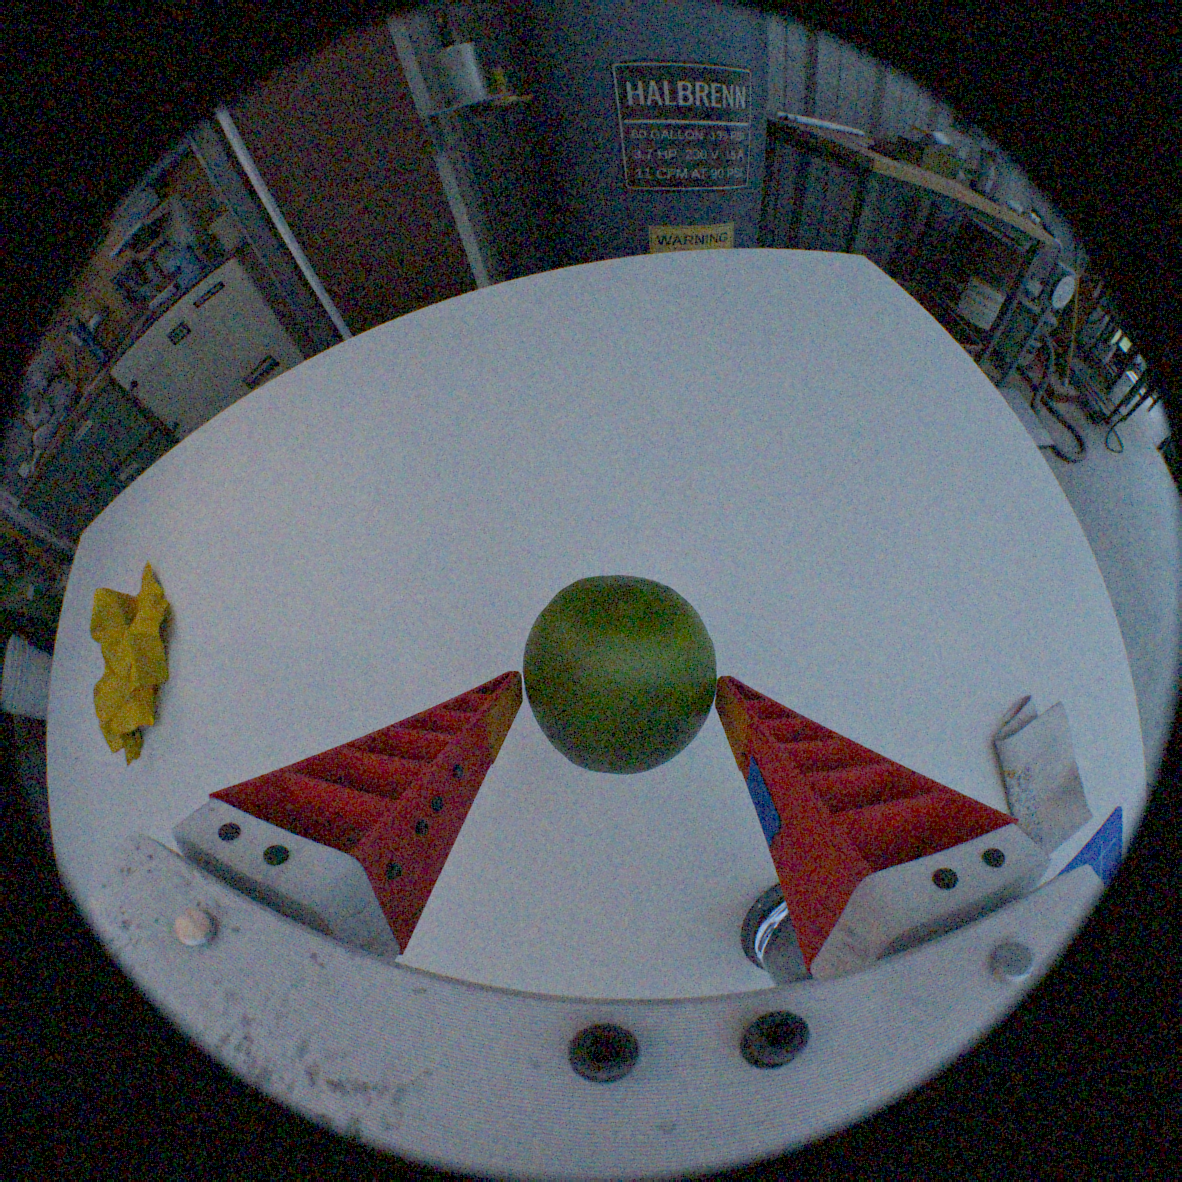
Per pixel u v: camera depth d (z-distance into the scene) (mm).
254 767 280
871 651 259
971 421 323
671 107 393
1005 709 219
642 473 337
